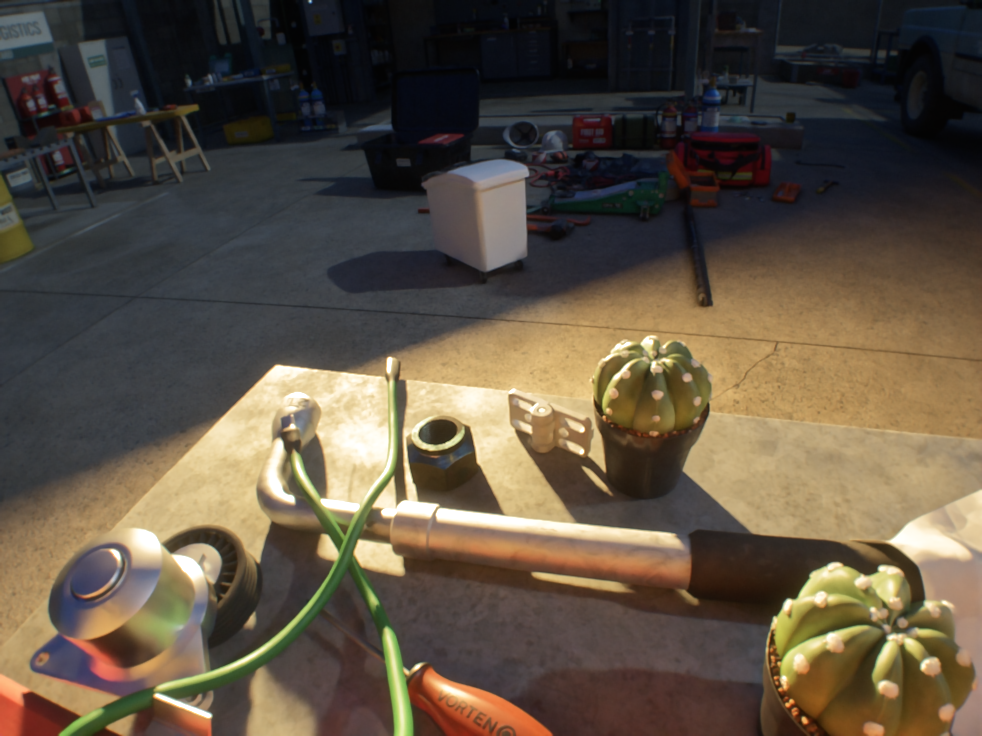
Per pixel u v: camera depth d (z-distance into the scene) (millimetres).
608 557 251
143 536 217
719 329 1981
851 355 1779
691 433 274
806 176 3592
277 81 7266
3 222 3413
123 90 6700
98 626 187
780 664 171
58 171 6202
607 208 3105
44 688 231
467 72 3741
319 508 284
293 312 2363
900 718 136
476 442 363
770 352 1832
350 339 2122
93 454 1640
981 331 1841
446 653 243
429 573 280
